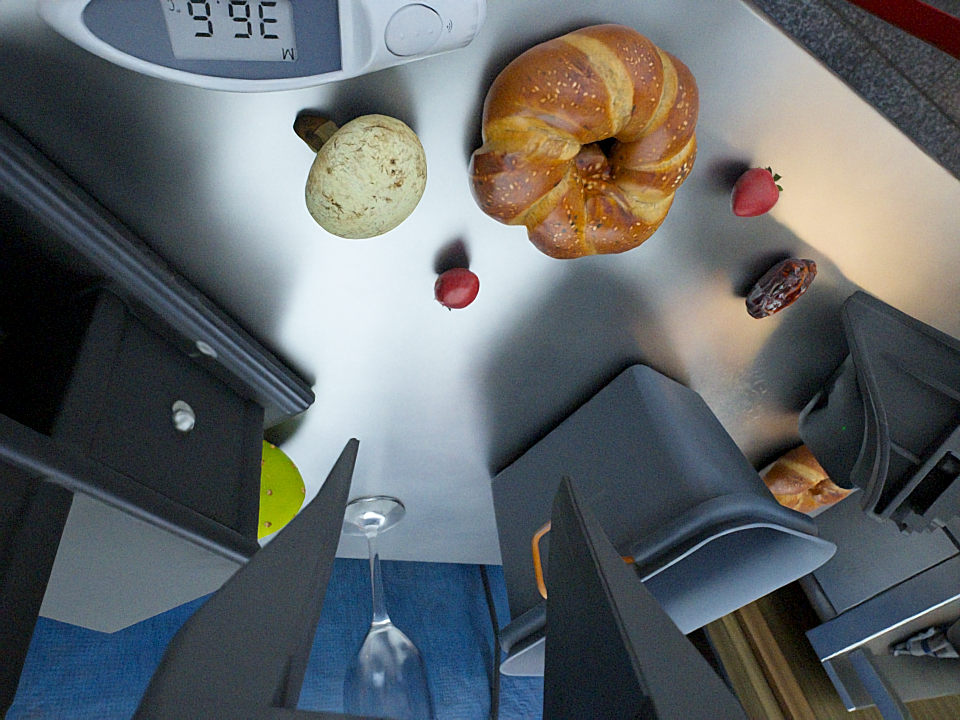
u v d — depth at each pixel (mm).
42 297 261
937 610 737
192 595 281
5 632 170
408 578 686
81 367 233
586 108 237
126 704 481
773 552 396
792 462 561
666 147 263
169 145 246
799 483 559
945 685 922
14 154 225
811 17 1052
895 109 1236
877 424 329
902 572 765
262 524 358
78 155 241
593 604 145
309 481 439
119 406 246
